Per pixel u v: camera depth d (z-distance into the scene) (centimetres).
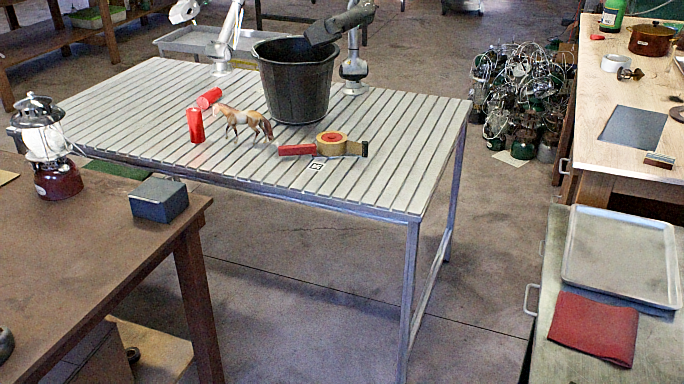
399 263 275.1
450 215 260.2
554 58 461.4
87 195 165.6
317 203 174.4
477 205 319.6
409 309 182.1
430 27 636.1
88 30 532.6
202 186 338.0
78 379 153.7
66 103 229.8
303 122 209.9
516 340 232.0
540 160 364.3
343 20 194.3
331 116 218.3
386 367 220.1
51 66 524.3
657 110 191.4
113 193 166.5
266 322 241.0
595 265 133.8
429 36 605.8
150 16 679.6
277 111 208.6
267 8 712.6
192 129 195.6
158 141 200.1
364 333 235.5
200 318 180.4
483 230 298.7
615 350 109.5
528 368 188.9
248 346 229.4
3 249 143.3
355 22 196.3
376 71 511.3
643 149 166.0
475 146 382.7
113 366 168.5
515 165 359.5
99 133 205.6
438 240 291.2
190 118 193.4
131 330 205.0
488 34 612.0
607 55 227.9
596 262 134.7
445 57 545.1
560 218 151.4
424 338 233.0
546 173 350.8
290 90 200.3
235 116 192.2
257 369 219.3
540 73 380.9
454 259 277.7
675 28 267.5
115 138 202.1
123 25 645.2
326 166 184.1
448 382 213.8
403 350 194.1
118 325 207.1
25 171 177.9
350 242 289.8
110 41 517.4
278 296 255.0
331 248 285.5
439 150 193.7
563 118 355.4
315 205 174.2
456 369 219.2
